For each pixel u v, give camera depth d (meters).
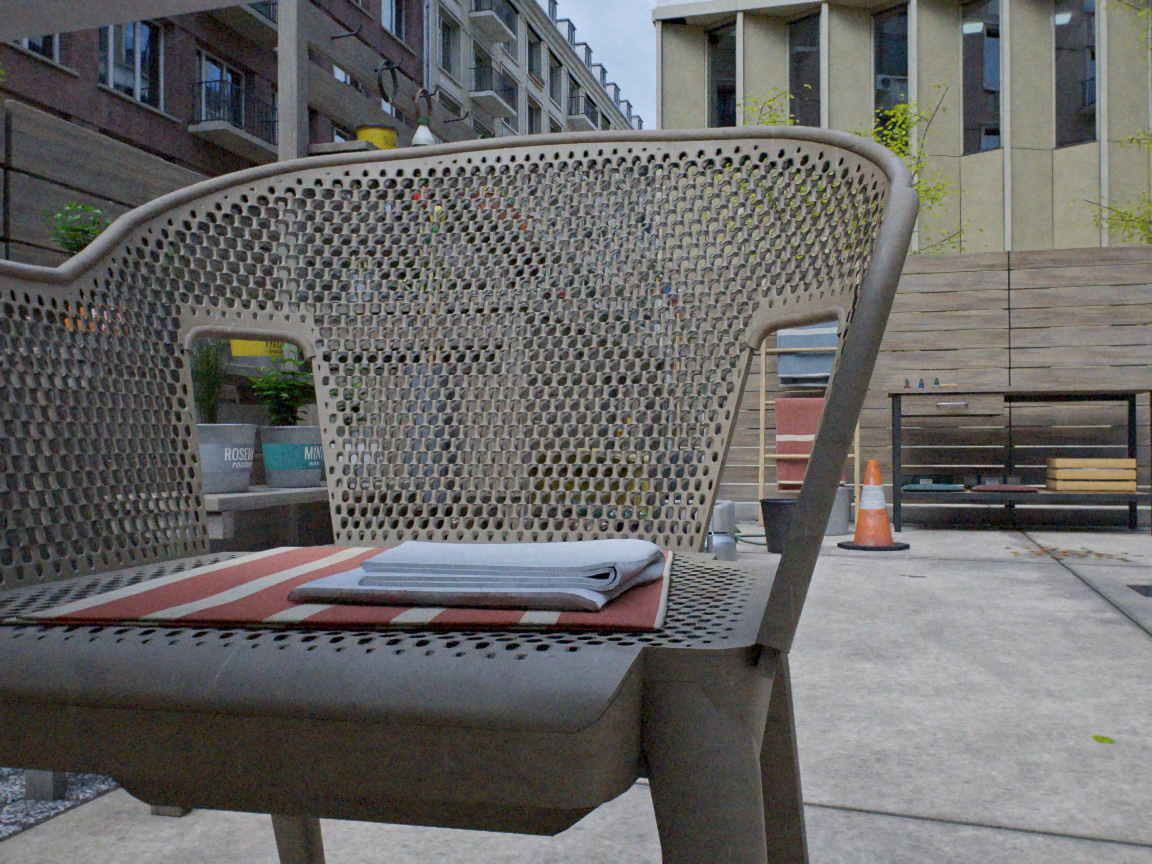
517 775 0.408
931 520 7.066
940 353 7.073
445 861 1.366
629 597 0.565
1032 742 1.900
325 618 0.491
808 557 0.435
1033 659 2.628
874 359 0.454
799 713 2.110
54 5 0.447
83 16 0.459
